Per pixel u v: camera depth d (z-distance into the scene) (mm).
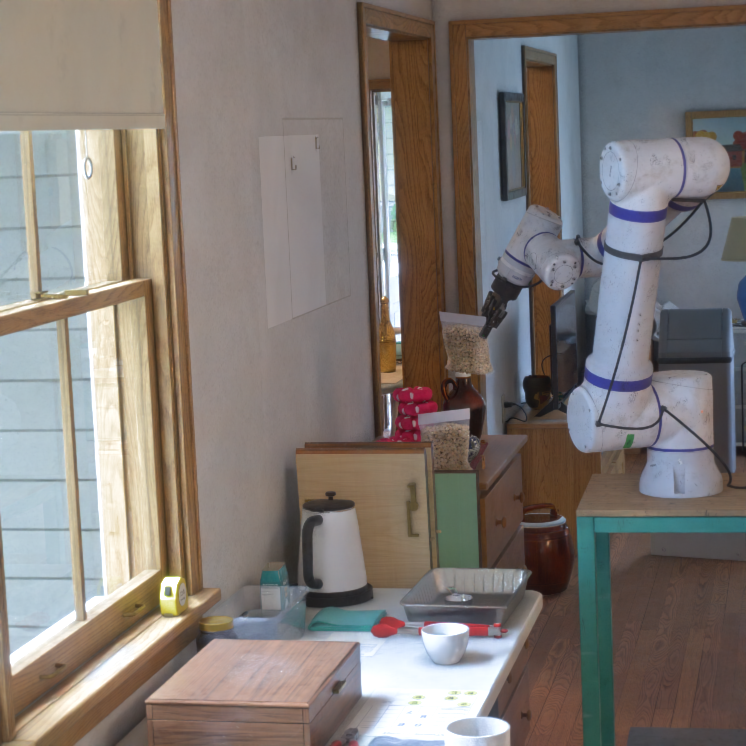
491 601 4129
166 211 3620
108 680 3156
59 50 3066
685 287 10788
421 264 6374
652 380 4439
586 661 4378
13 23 2886
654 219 4171
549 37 9470
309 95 4724
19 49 2907
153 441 3633
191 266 3777
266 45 4342
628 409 4342
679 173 4141
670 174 4134
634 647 6396
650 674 6075
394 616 4046
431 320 6393
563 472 7759
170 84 3625
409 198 6353
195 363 3794
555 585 7135
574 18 6259
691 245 10749
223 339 3982
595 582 4350
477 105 7260
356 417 5181
